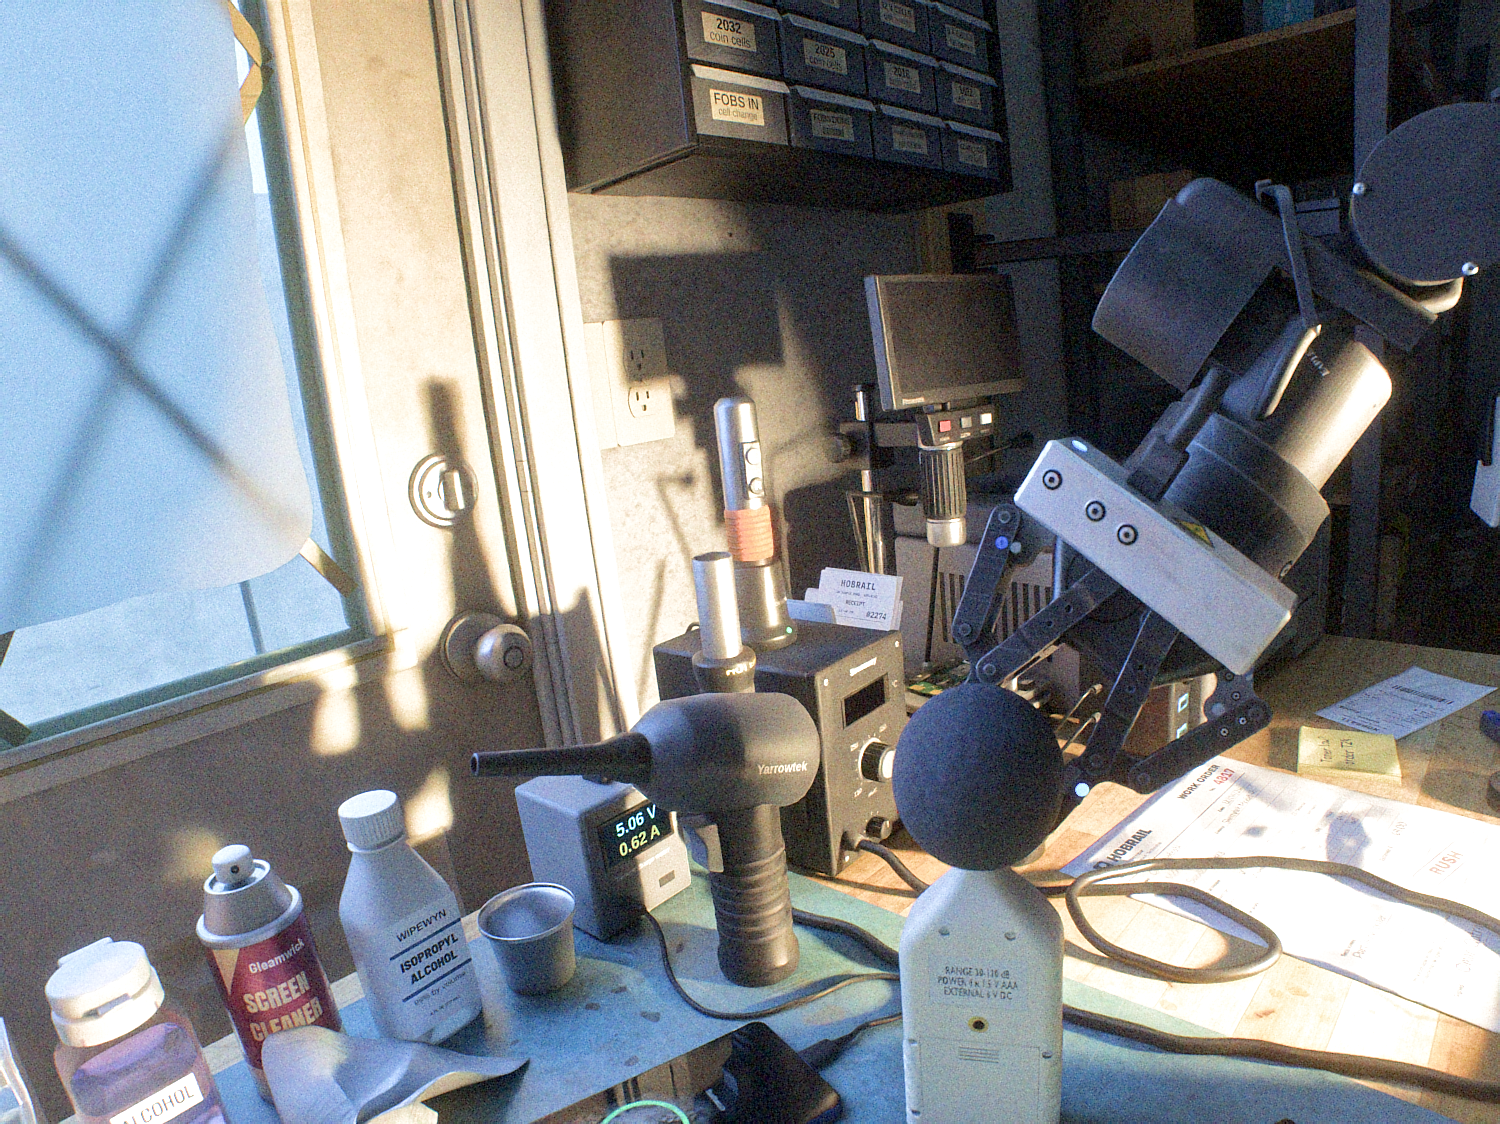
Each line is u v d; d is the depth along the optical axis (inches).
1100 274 61.43
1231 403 12.41
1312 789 24.24
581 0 27.37
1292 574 31.24
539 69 28.42
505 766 15.46
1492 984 16.01
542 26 28.25
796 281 39.41
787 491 40.42
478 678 31.07
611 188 30.01
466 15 27.00
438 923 17.96
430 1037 17.95
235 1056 18.24
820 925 21.09
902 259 44.72
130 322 22.54
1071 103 52.94
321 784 27.94
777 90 28.19
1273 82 53.34
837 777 22.77
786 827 23.86
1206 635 10.24
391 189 27.31
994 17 37.05
